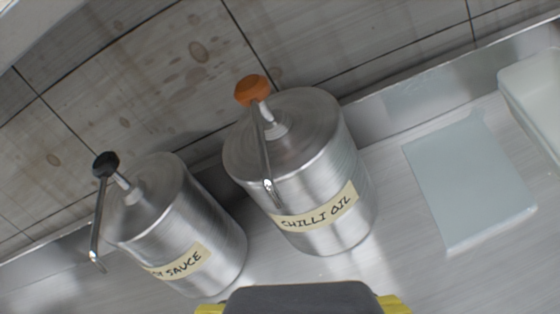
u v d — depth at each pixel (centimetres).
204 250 51.1
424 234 47.6
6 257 75.4
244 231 61.8
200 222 50.2
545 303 34.3
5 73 48.8
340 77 56.3
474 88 55.2
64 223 71.7
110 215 50.0
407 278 45.0
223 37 50.4
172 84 54.3
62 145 59.1
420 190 51.9
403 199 52.4
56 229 72.8
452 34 52.4
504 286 38.2
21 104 52.8
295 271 53.0
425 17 50.5
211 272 53.1
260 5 47.9
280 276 53.6
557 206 40.1
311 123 43.3
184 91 55.3
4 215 68.8
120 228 47.3
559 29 48.3
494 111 53.7
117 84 53.1
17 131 56.0
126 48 49.6
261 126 37.4
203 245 50.9
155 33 48.8
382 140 60.7
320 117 43.4
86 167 62.7
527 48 50.6
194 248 49.9
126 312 61.7
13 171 61.4
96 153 61.0
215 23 48.9
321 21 50.1
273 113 44.0
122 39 48.7
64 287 73.6
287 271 53.6
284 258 55.2
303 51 52.9
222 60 52.7
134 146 60.9
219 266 53.6
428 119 58.6
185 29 49.0
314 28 50.7
